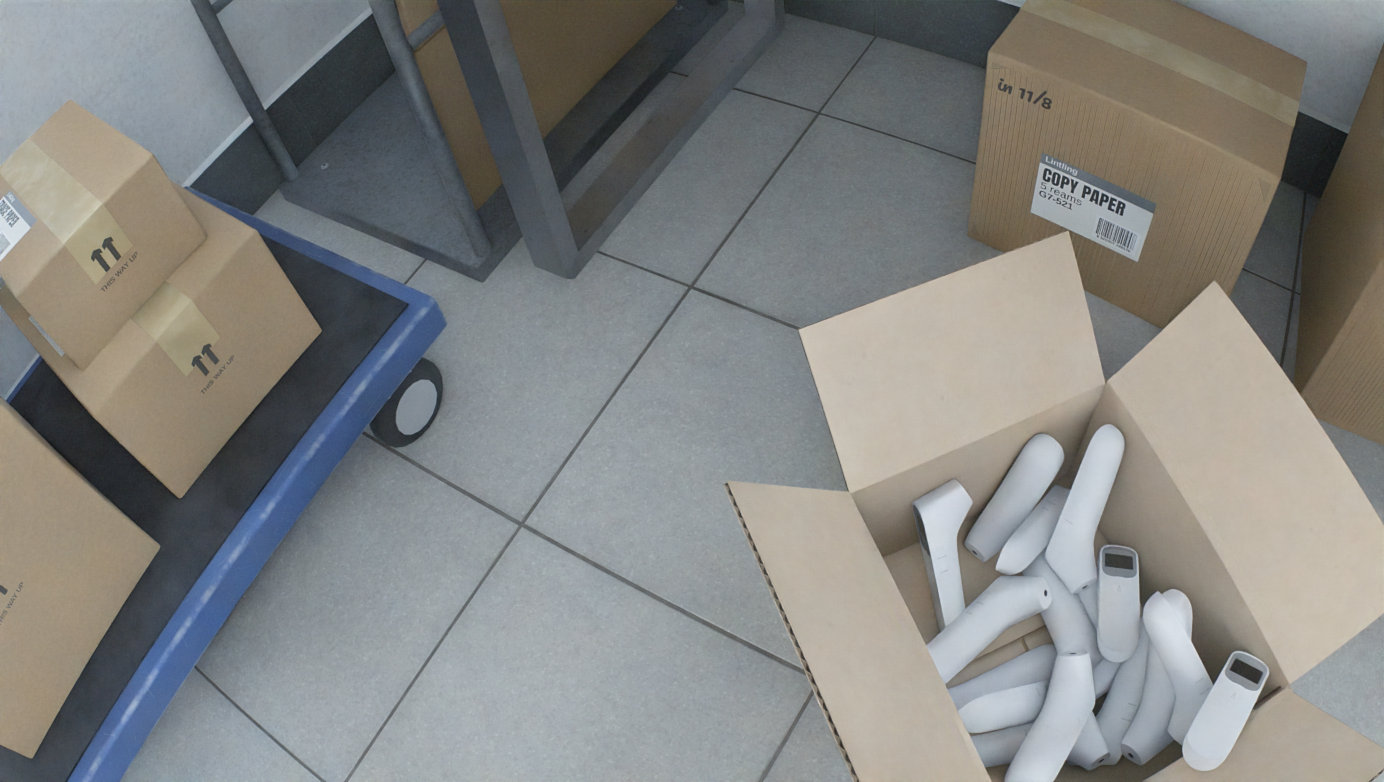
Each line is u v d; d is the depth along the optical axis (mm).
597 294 1078
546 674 840
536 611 876
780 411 963
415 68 863
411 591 901
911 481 742
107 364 694
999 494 802
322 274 920
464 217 1035
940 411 718
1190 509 662
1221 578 640
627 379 1008
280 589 917
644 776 778
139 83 987
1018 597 756
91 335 686
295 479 796
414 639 873
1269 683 599
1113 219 891
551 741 804
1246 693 571
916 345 705
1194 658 603
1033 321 718
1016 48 835
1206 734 537
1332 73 892
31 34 811
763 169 1156
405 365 881
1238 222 781
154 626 719
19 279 613
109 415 681
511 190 987
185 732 835
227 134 1154
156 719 712
